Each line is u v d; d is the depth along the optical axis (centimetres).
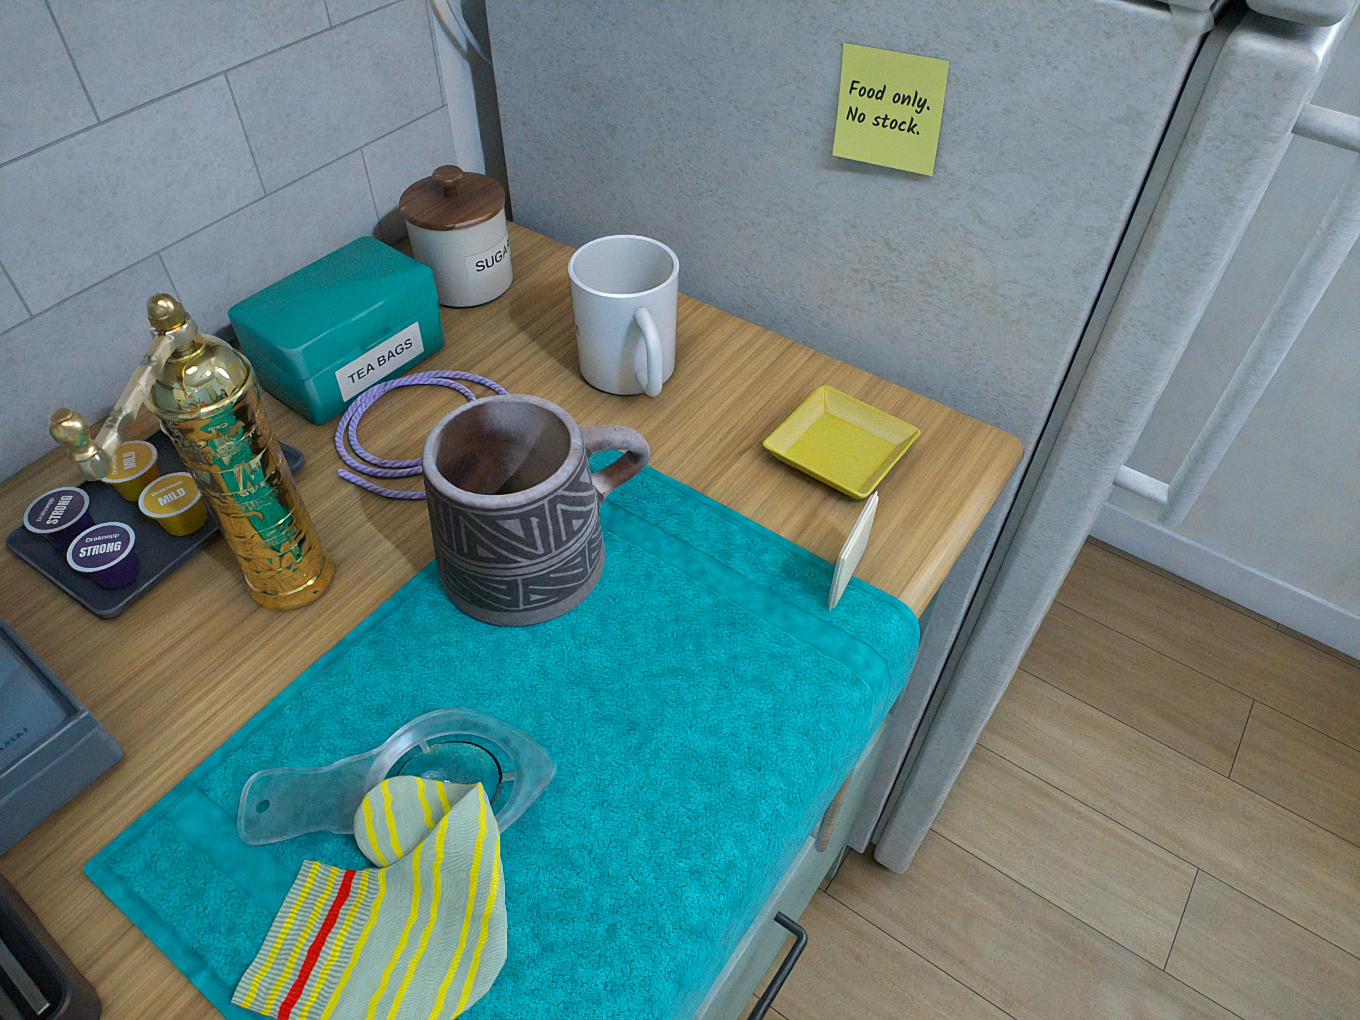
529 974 43.8
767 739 52.3
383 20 75.0
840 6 60.0
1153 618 168.4
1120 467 74.1
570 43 75.1
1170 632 166.3
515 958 44.3
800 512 64.4
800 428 68.8
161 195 66.3
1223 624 167.5
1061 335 65.2
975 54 56.8
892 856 129.6
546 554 53.4
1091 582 173.9
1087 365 66.6
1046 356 66.9
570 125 80.7
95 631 57.2
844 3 59.7
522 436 58.1
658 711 53.4
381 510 64.3
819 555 61.9
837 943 130.2
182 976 43.9
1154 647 164.1
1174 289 58.4
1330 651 163.6
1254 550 163.1
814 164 68.6
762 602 58.7
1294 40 47.5
